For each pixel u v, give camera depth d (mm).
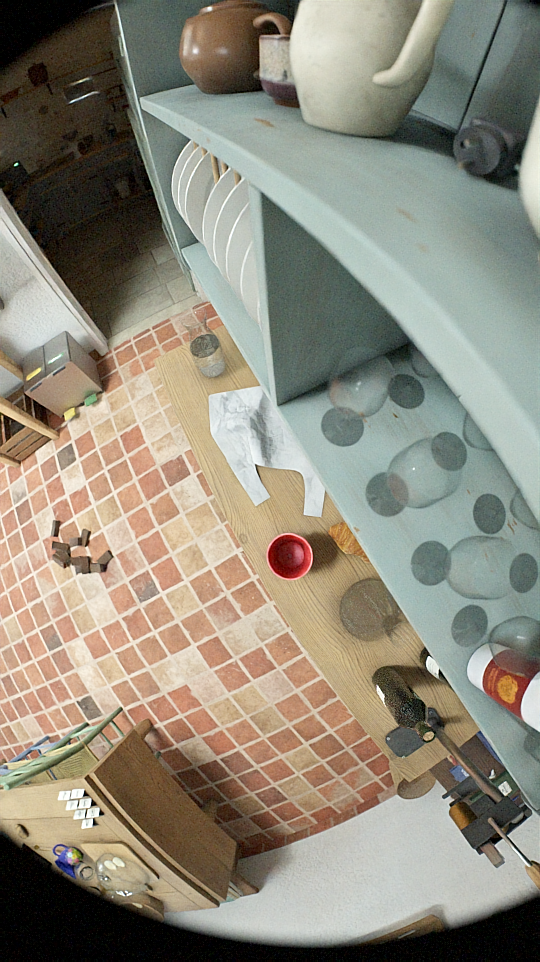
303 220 129
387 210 113
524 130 155
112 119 1740
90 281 2141
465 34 106
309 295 267
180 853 499
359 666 665
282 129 149
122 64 625
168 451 1724
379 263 104
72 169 1753
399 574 391
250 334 492
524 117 144
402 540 406
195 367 888
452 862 498
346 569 744
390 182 125
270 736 1255
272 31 135
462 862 477
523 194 87
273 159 126
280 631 1470
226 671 1367
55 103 1171
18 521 1465
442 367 107
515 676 257
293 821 1035
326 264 240
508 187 151
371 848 743
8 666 1125
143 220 2468
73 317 1472
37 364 1366
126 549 1519
